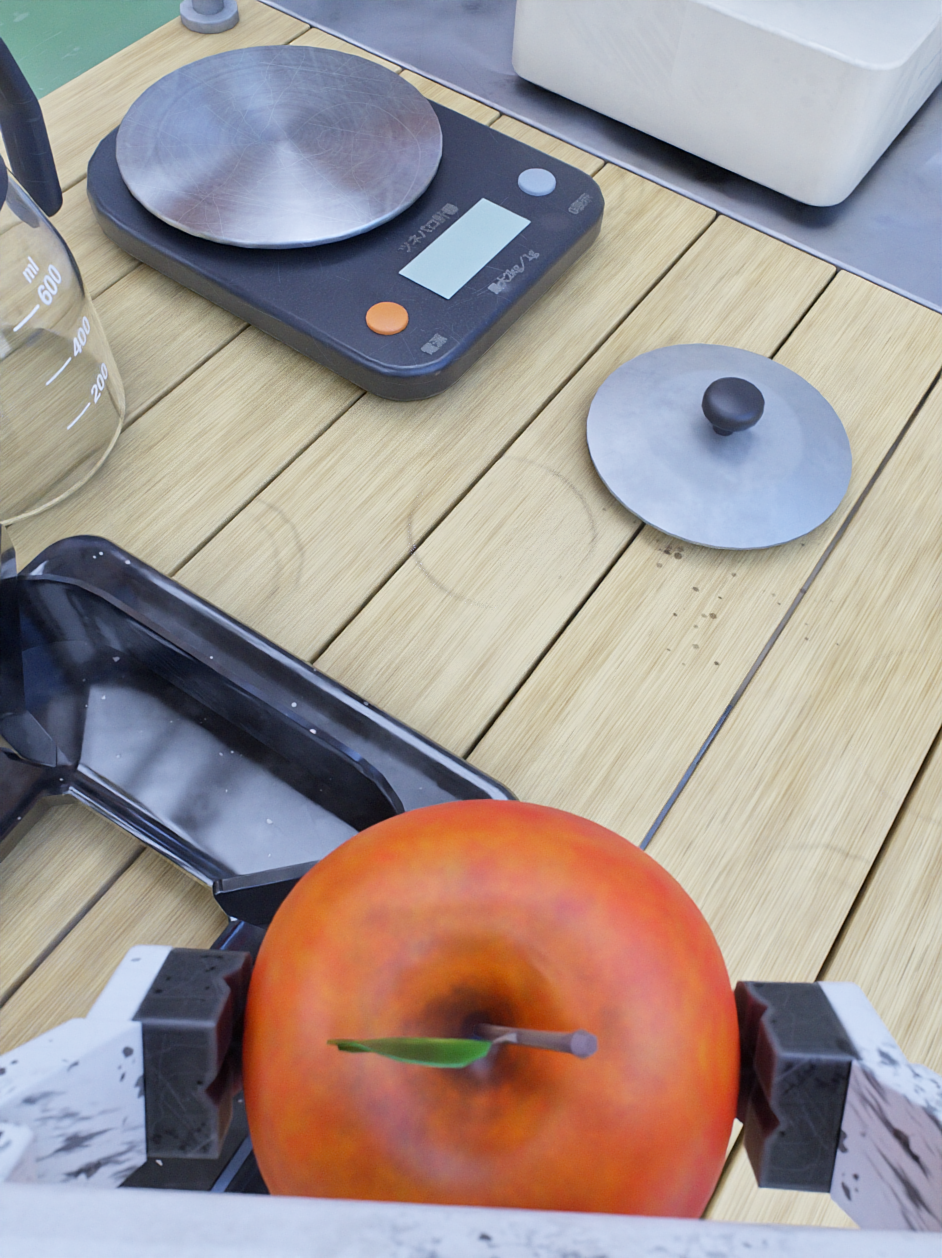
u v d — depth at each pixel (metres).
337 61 0.431
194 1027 0.106
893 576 0.340
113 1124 0.104
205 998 0.110
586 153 0.454
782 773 0.301
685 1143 0.098
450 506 0.349
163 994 0.110
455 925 0.105
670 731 0.306
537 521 0.345
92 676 0.295
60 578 0.273
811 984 0.119
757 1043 0.112
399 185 0.389
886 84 0.383
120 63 0.474
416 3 0.513
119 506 0.341
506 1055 0.106
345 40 0.496
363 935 0.104
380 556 0.335
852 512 0.566
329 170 0.392
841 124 0.396
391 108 0.415
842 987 0.118
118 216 0.387
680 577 0.336
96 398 0.328
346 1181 0.097
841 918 0.279
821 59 0.382
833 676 0.319
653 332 0.396
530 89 0.478
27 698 0.291
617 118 0.454
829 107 0.394
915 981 0.271
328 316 0.363
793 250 0.426
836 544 0.347
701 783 0.298
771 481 0.342
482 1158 0.097
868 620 0.330
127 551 0.316
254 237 0.370
